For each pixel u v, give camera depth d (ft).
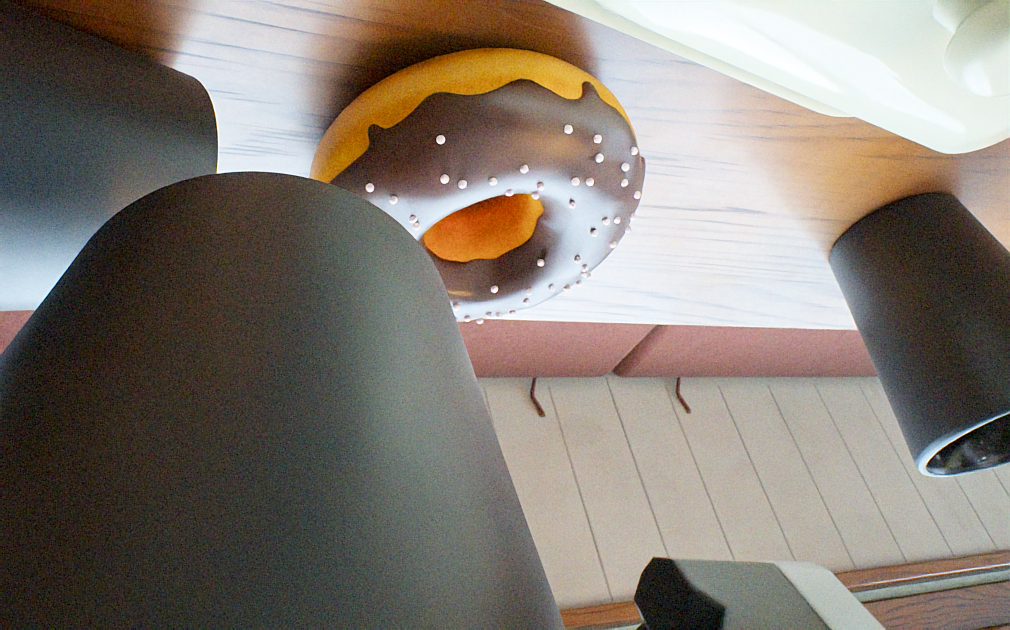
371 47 0.739
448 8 0.723
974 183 1.136
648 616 0.219
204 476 0.198
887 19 0.547
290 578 0.176
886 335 1.071
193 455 0.204
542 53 0.787
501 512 0.249
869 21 0.545
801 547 3.661
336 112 0.792
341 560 0.186
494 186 0.702
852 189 1.085
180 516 0.185
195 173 0.600
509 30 0.756
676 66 0.838
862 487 4.031
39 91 0.527
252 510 0.191
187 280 0.283
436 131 0.678
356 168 0.699
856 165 1.043
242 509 0.190
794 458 3.994
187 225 0.324
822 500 3.884
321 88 0.765
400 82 0.710
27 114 0.517
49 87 0.533
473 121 0.677
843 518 3.858
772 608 0.201
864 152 1.024
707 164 0.977
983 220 1.224
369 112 0.705
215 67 0.721
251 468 0.203
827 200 1.093
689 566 0.211
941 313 1.016
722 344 3.806
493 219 0.867
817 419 4.227
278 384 0.236
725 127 0.930
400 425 0.243
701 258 1.143
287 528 0.189
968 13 0.521
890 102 0.623
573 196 0.741
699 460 3.774
